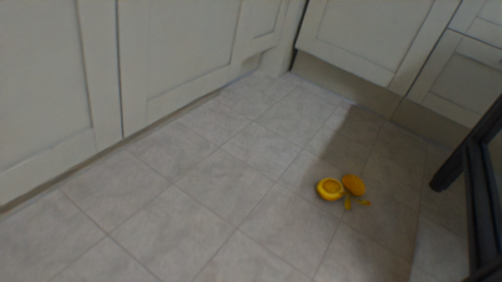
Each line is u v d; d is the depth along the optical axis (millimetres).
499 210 557
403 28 997
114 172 723
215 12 745
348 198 791
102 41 497
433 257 710
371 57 1104
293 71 1379
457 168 855
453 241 766
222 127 959
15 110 431
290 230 696
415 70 1030
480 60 903
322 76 1310
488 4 834
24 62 408
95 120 574
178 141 863
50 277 502
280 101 1169
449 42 931
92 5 447
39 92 451
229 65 936
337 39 1145
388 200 845
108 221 616
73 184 668
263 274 595
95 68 513
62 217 598
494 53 873
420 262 691
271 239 666
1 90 399
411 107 1154
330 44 1170
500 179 1066
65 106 506
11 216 573
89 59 493
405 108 1169
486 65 906
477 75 932
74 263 531
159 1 571
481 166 677
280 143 955
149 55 625
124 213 640
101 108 572
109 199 659
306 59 1316
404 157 1042
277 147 936
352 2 1051
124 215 636
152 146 824
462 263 712
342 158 960
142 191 697
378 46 1072
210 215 685
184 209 683
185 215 670
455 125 1089
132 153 787
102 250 563
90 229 592
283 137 984
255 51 1086
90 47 483
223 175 794
